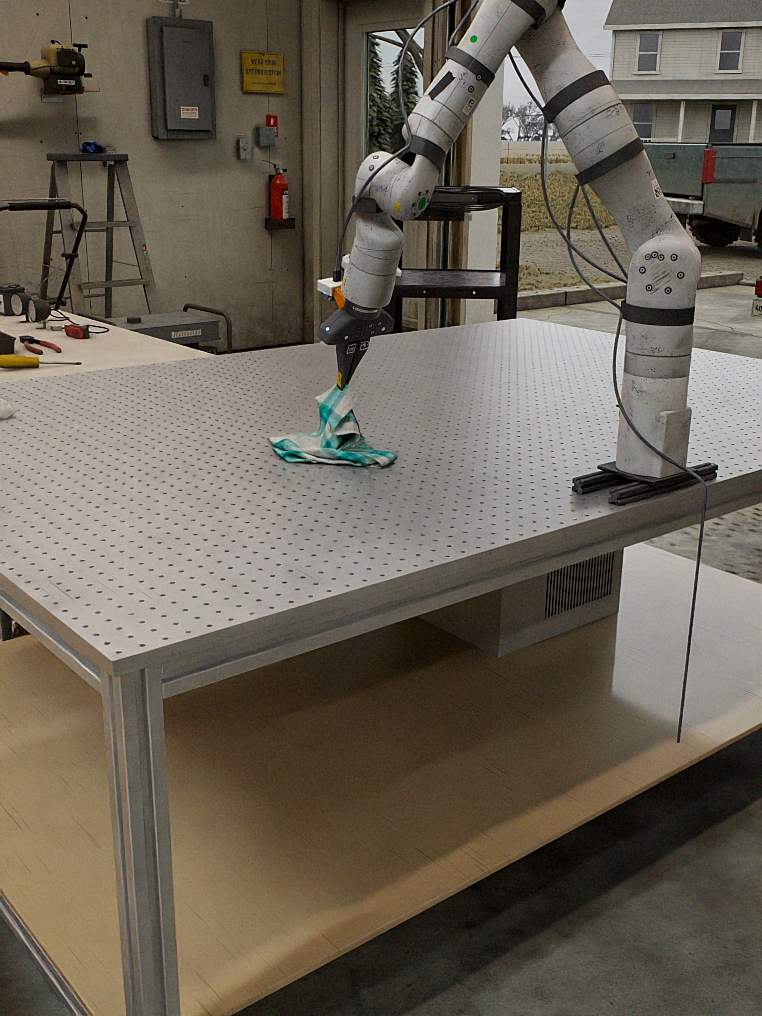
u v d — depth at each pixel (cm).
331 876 159.2
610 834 209.1
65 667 221.0
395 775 184.8
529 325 301.3
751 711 207.2
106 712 111.3
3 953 176.7
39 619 121.7
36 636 123.6
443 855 164.2
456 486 159.3
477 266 588.2
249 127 648.3
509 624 227.0
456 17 549.7
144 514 145.7
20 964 174.4
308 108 662.4
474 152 566.6
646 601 256.6
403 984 171.2
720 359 256.6
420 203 148.1
